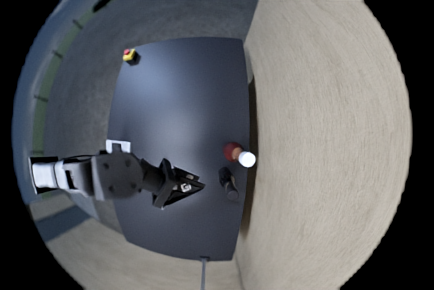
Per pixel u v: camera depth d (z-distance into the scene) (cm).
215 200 43.4
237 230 42.0
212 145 45.0
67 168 6.9
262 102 61.5
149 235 41.3
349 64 8.5
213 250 40.8
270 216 45.0
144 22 133.6
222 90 46.7
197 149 44.9
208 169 44.4
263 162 62.0
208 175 44.2
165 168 20.0
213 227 42.2
